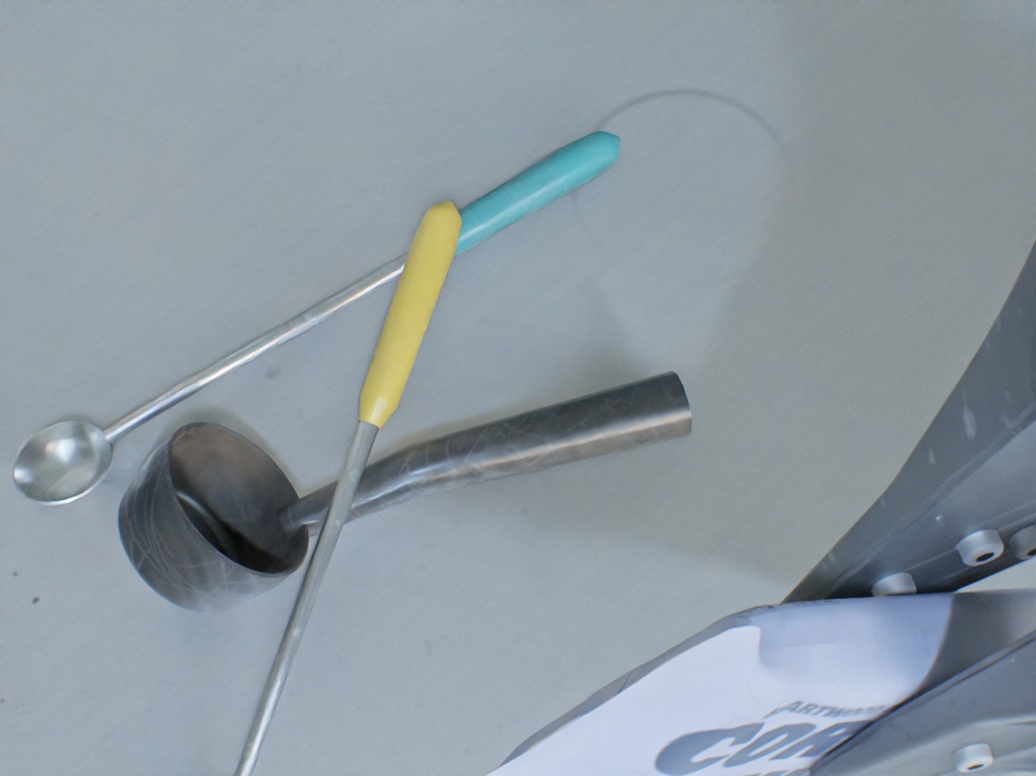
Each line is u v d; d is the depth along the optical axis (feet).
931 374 1.992
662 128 2.082
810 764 1.201
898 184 2.054
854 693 1.103
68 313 2.039
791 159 2.067
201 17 2.137
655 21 2.119
